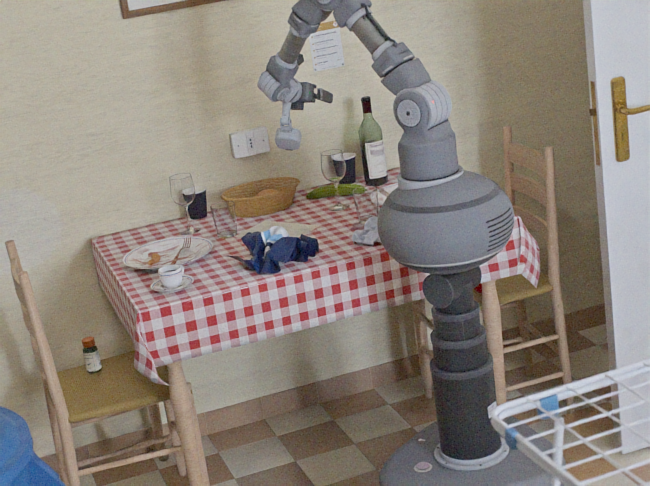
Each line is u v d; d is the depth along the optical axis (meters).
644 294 3.695
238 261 3.608
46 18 3.813
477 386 3.294
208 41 3.992
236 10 3.995
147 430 4.263
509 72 4.359
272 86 3.370
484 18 4.277
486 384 3.309
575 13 4.382
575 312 4.697
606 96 3.482
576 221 4.603
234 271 3.533
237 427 4.362
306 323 3.507
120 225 4.054
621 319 3.691
